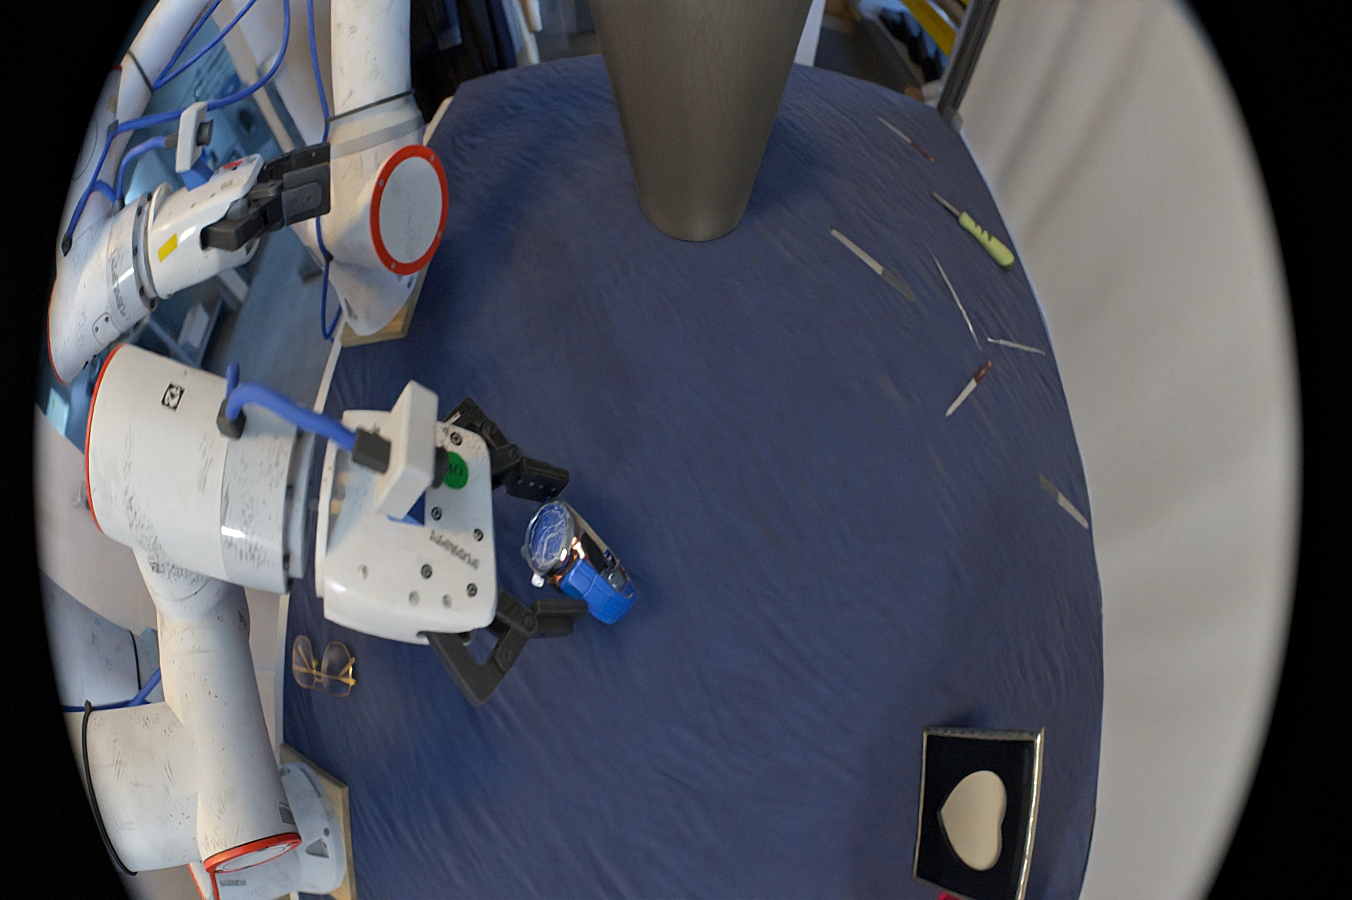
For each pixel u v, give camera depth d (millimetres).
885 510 407
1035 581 372
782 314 481
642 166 440
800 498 413
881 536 399
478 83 707
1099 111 243
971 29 473
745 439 433
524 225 537
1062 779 283
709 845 314
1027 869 159
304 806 247
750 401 446
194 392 81
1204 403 141
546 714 353
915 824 304
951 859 241
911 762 326
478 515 206
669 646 373
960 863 230
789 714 350
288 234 1950
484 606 189
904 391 450
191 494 76
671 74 318
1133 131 180
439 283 512
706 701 357
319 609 373
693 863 309
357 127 243
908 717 341
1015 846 179
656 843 316
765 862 306
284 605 374
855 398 447
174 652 75
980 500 407
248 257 148
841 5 2544
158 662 113
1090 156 298
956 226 551
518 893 294
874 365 461
